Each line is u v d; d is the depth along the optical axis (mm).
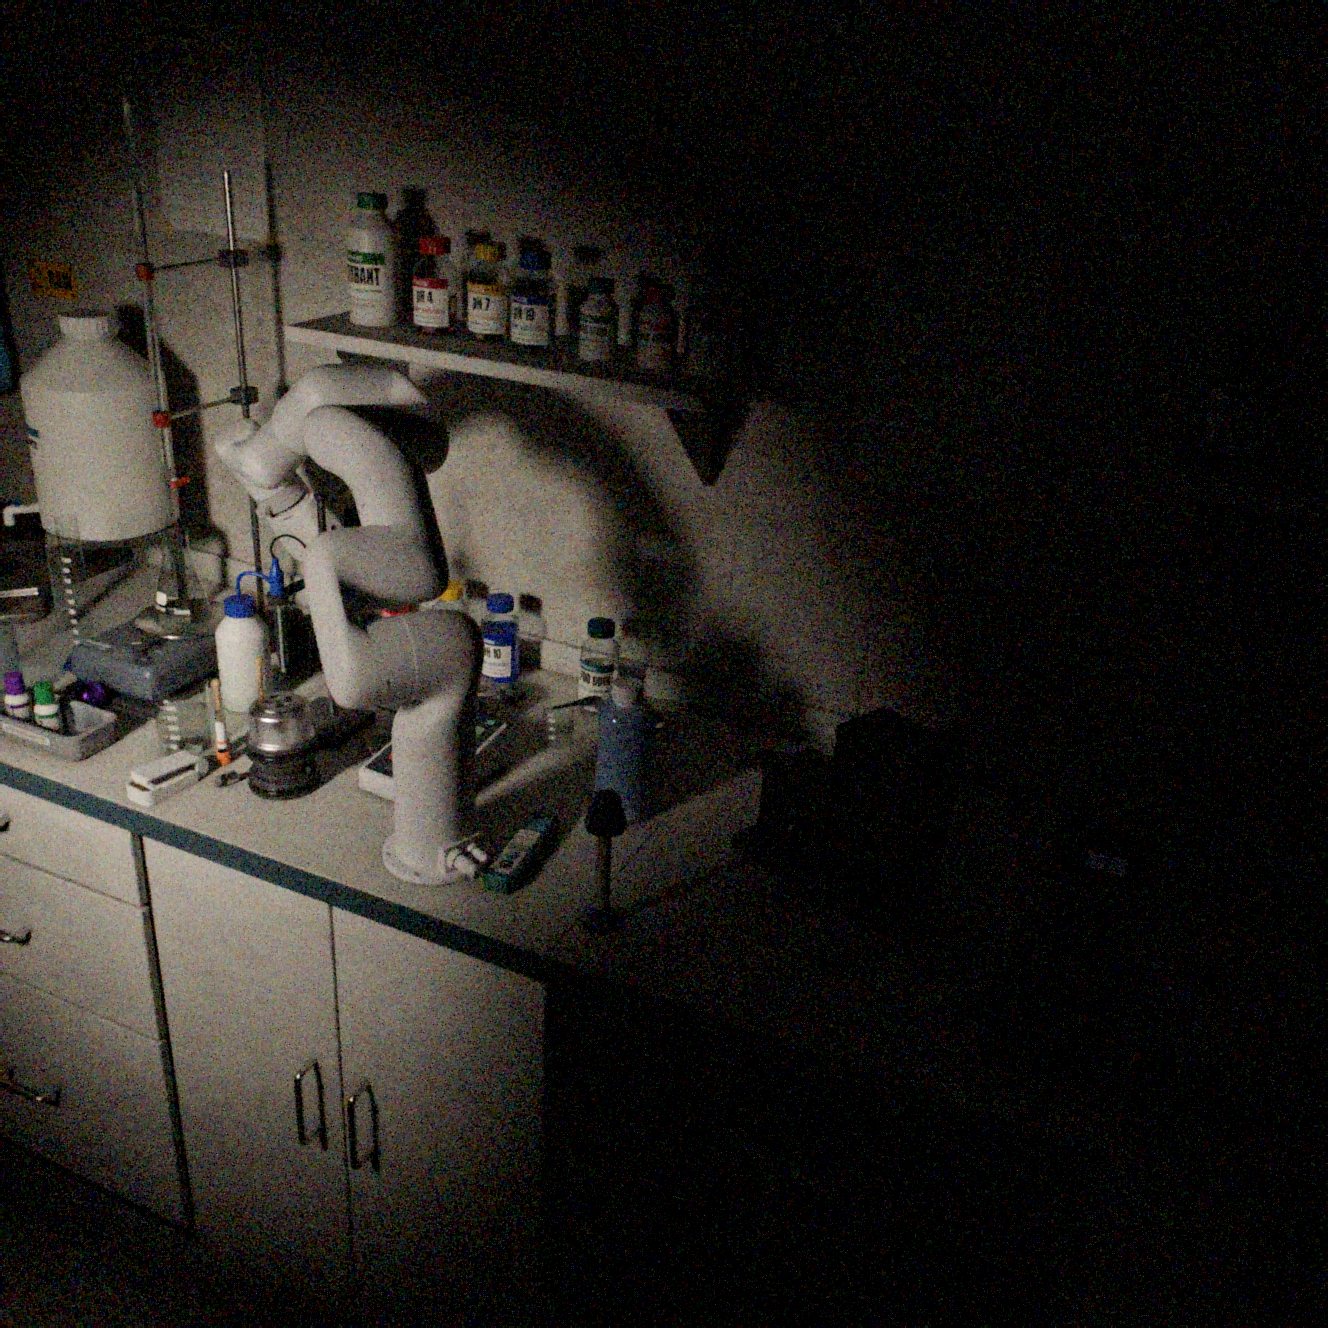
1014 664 1670
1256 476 1321
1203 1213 1098
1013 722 1700
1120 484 1529
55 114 2007
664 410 1559
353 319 1749
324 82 1786
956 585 1663
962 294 1523
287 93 1817
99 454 1919
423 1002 1505
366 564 1357
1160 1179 1129
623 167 1645
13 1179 2116
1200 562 1523
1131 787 1659
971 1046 1270
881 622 1728
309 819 1568
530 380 1589
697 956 1372
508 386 1840
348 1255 1771
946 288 1528
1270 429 1324
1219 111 1347
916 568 1678
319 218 1871
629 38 1582
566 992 1463
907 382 1590
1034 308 1494
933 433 1600
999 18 1402
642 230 1666
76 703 1717
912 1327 1965
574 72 1628
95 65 1942
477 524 1954
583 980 1344
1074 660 1633
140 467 1963
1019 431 1554
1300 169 1335
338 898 1462
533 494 1890
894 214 1524
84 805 1603
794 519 1727
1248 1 1301
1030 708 1683
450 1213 1636
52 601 2109
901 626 1718
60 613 1999
